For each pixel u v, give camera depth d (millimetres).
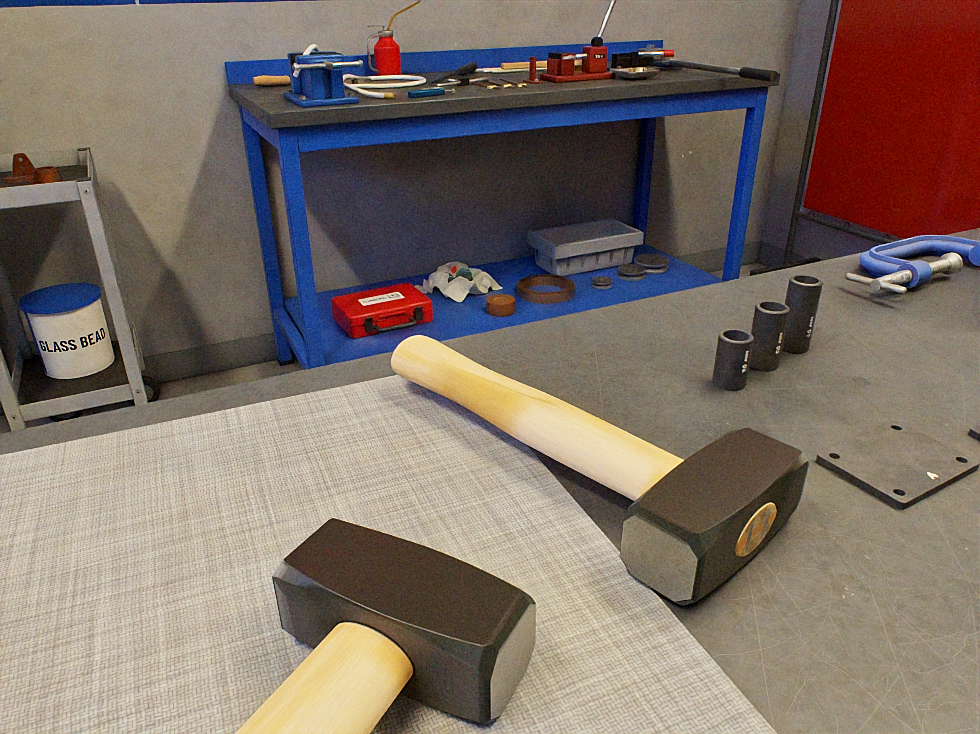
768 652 341
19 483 460
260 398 554
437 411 532
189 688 325
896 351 612
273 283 2355
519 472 465
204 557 399
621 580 381
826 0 2747
